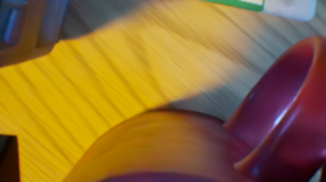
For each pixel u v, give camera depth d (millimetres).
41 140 225
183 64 219
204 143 161
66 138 224
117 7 218
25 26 154
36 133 225
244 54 218
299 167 136
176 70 220
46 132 225
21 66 222
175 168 129
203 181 124
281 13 205
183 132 172
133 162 137
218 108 220
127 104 222
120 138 177
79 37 220
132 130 185
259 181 137
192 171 127
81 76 222
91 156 169
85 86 222
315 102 136
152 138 164
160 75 220
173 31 218
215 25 217
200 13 217
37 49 176
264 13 216
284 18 216
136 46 219
